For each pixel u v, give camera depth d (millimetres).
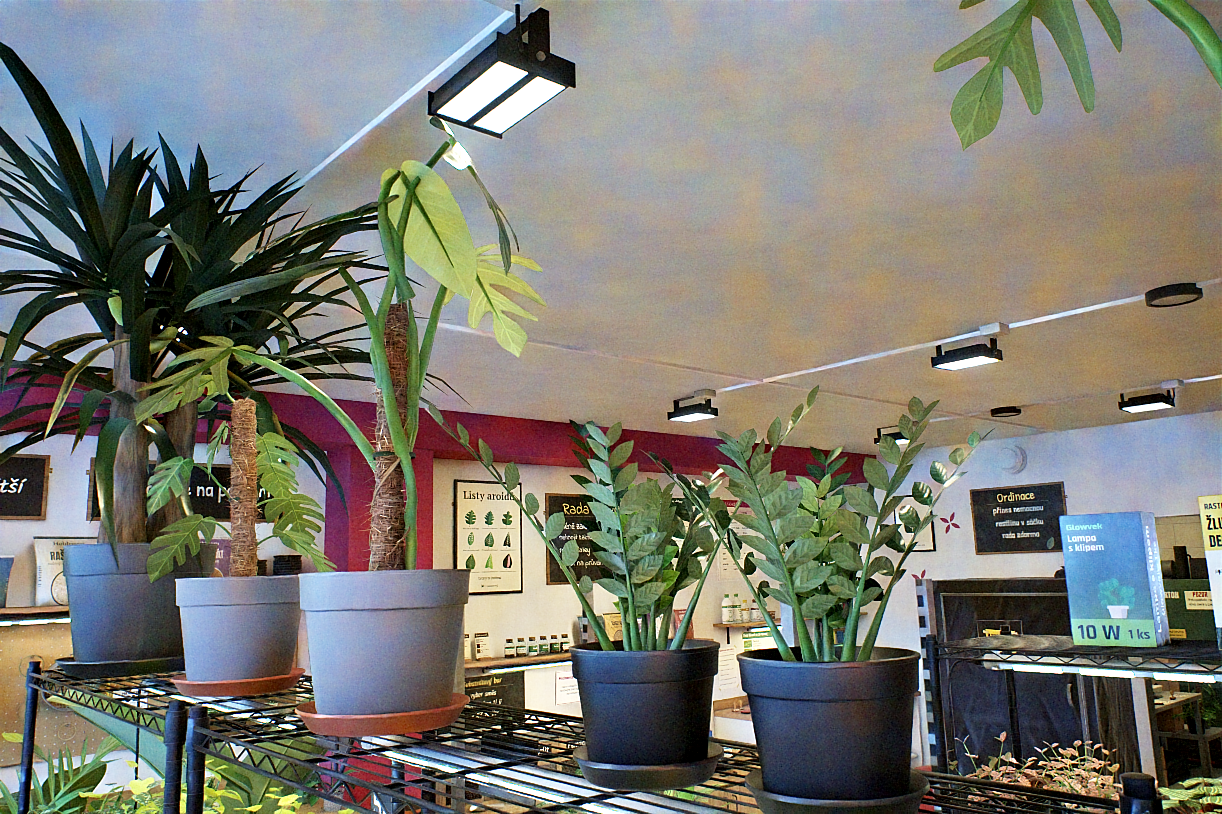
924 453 7709
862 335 3815
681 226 2541
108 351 3711
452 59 1668
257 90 1772
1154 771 6205
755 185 2282
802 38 1651
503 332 1388
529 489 5977
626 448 697
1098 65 1772
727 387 4824
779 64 1735
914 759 7441
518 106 1631
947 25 1625
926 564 7600
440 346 3789
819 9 1567
